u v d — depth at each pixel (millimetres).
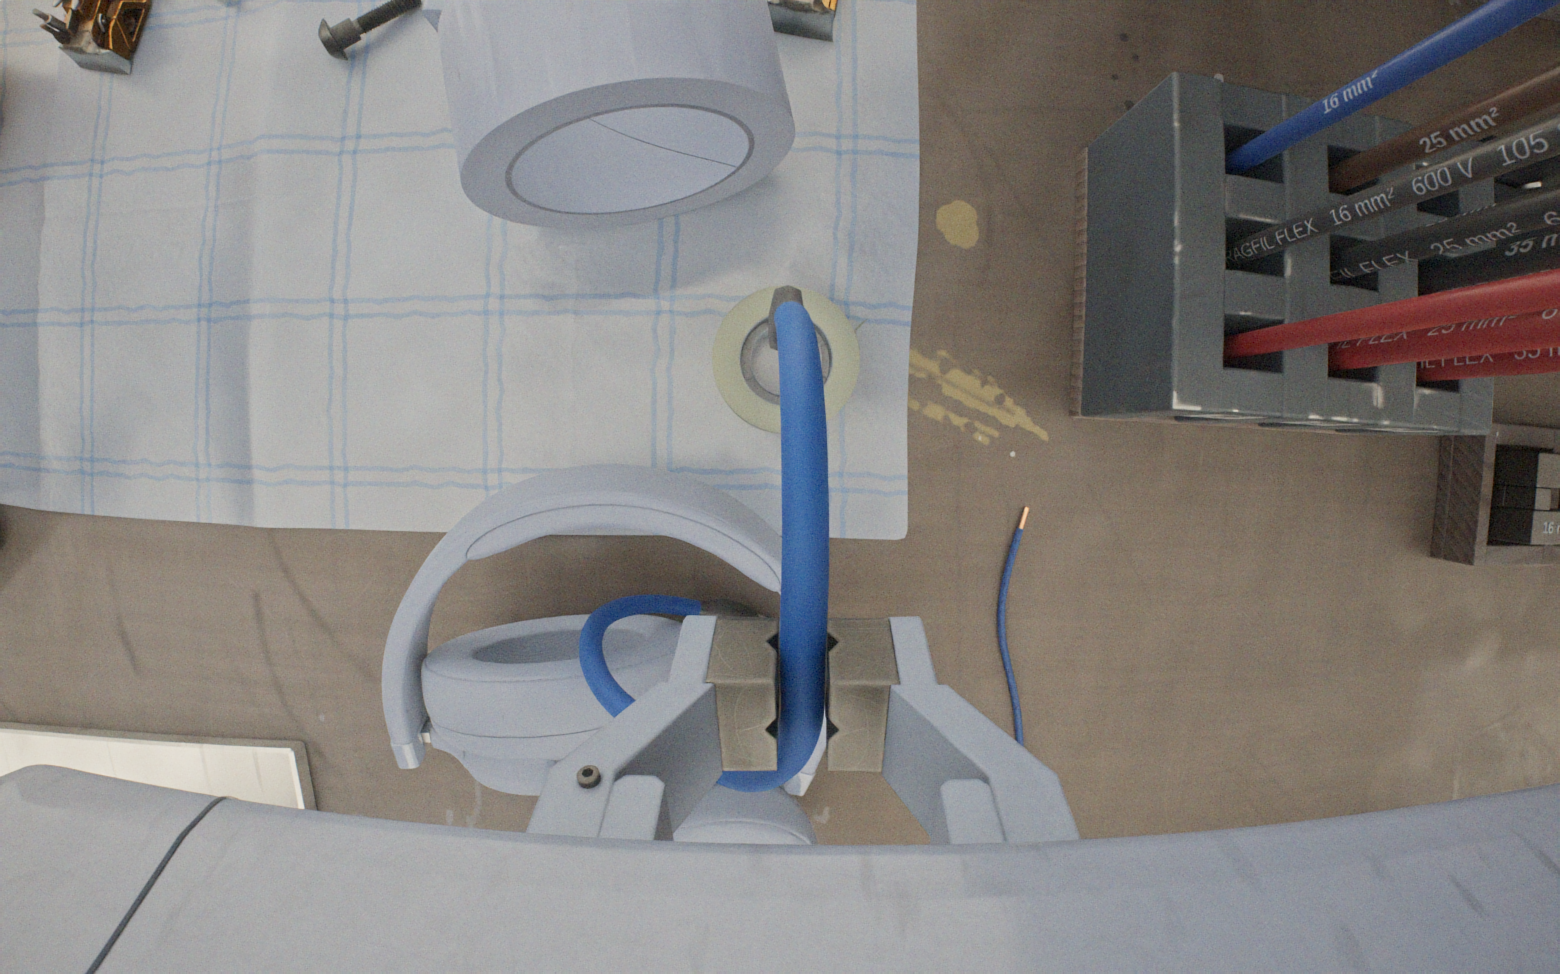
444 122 259
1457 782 305
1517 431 263
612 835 68
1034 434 280
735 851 59
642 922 52
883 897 54
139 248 258
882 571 283
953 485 281
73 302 258
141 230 257
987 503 282
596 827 69
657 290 268
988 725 82
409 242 262
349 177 260
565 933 51
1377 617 294
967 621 286
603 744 80
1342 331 165
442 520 273
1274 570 289
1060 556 285
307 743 280
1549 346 137
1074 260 275
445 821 285
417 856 57
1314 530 289
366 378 267
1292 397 207
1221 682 293
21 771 61
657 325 270
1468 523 270
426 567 197
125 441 265
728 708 93
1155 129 210
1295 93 272
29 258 253
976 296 275
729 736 96
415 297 265
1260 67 270
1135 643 289
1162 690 292
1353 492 288
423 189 261
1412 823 56
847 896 54
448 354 267
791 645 97
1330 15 269
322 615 276
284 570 274
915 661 94
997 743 79
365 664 278
